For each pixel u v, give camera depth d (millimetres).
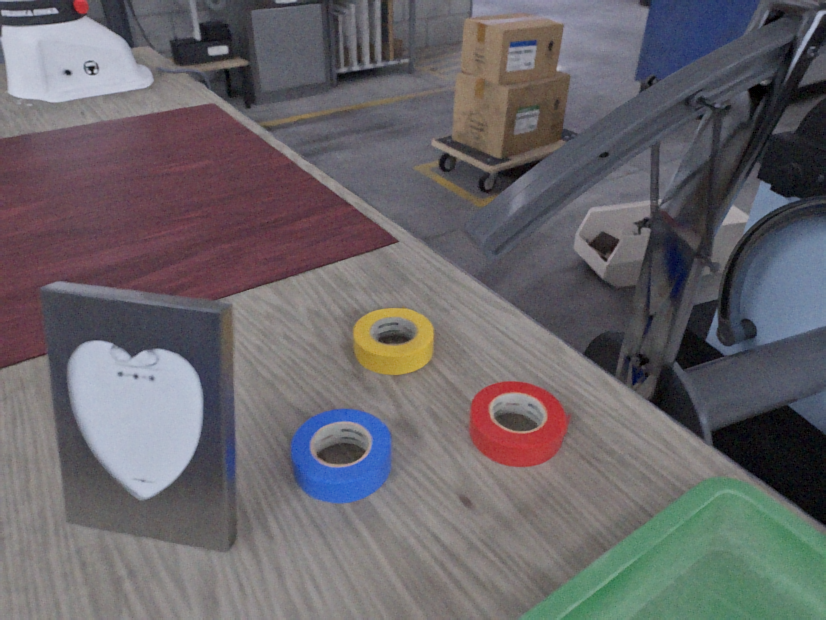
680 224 534
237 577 341
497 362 491
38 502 380
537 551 356
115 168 786
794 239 824
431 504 381
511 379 475
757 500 343
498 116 2496
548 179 445
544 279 2093
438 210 2502
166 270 592
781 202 830
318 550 355
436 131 3241
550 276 2109
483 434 405
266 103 3573
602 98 3730
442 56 4505
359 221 677
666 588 334
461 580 341
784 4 462
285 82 3892
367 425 408
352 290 571
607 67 4306
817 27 443
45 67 996
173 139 870
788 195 803
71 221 670
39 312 535
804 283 825
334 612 326
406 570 346
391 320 507
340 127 3275
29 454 410
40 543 357
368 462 383
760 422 936
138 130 898
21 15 957
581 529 368
